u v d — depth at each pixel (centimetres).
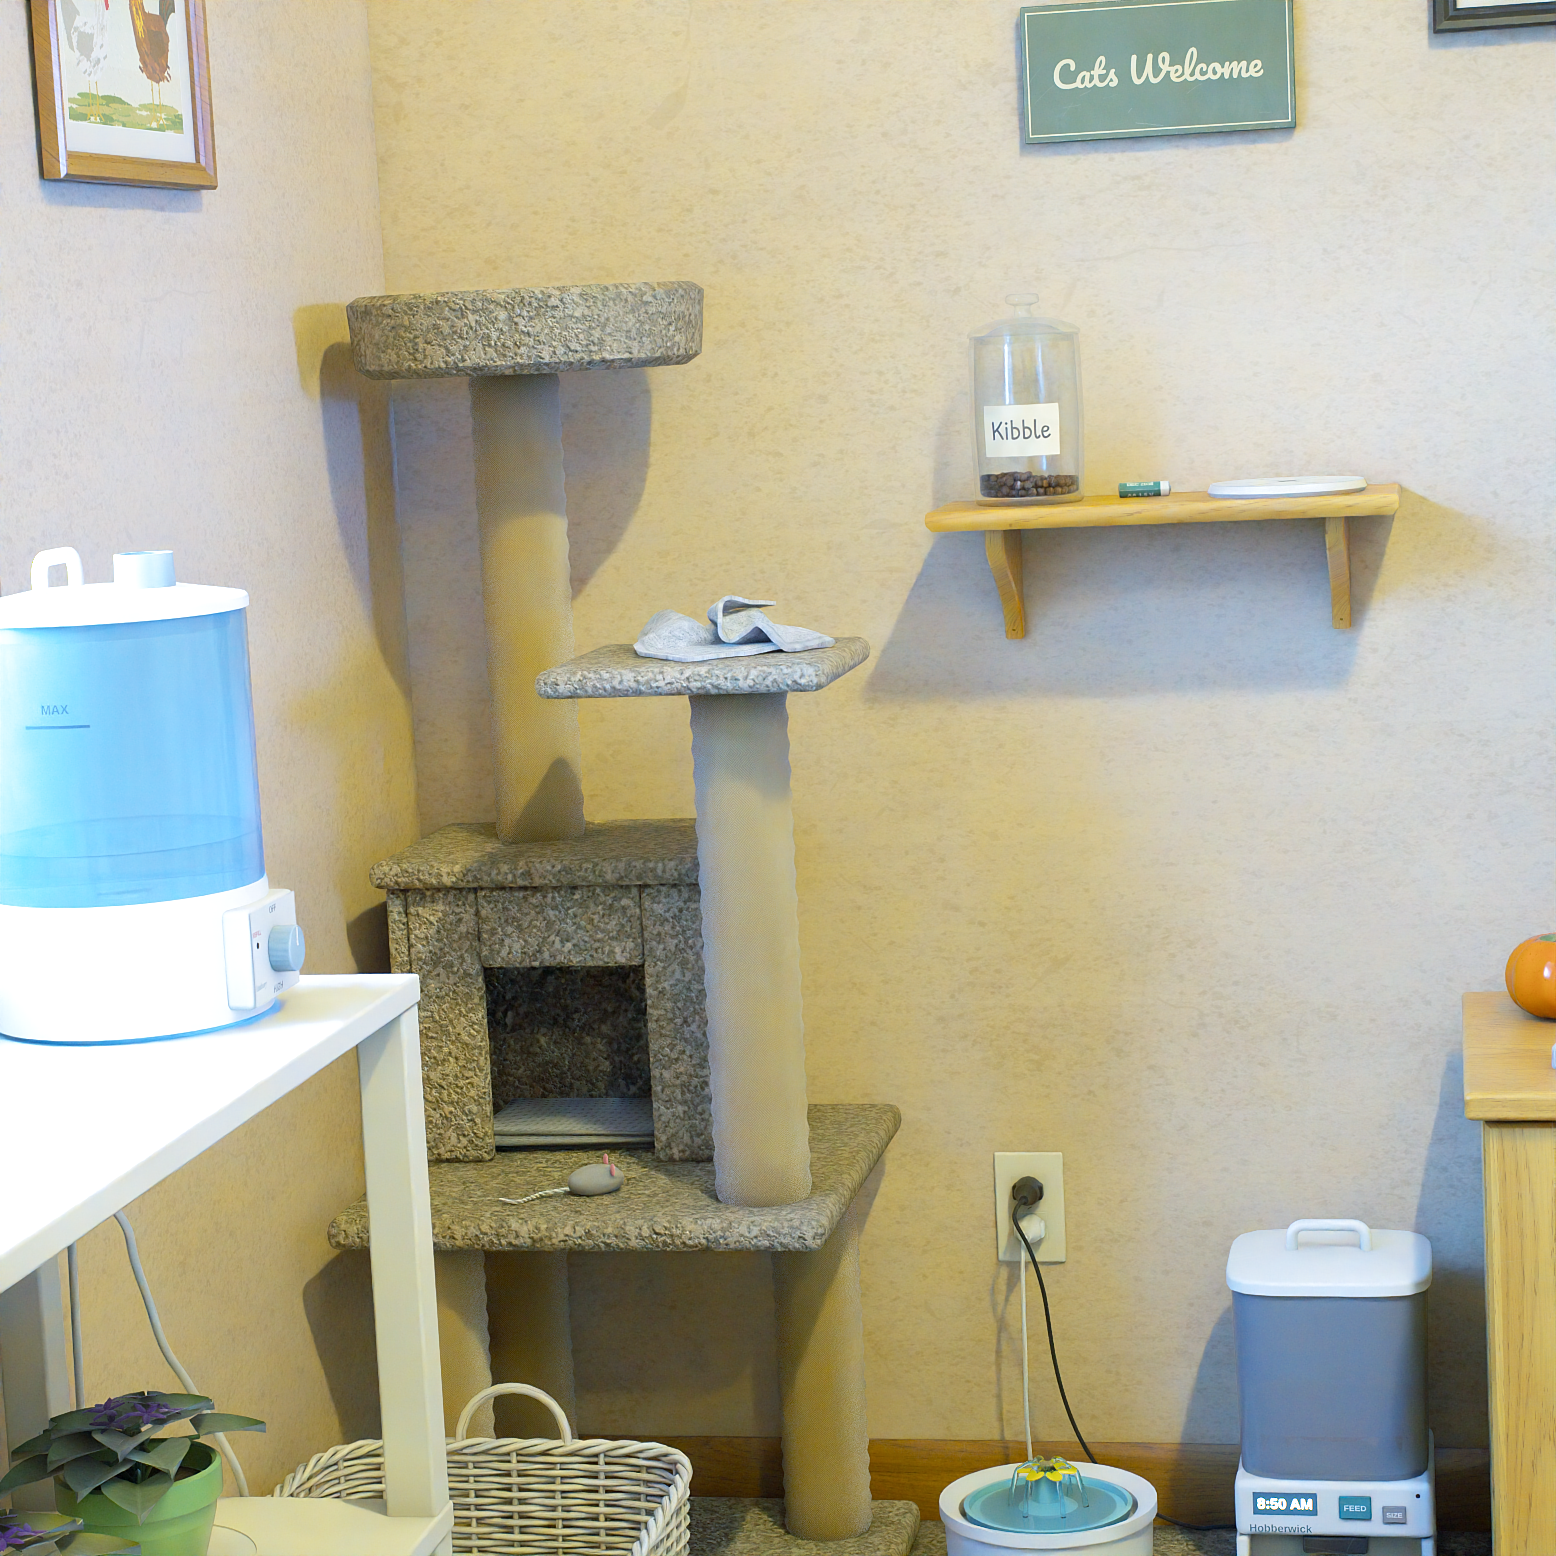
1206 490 336.5
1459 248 328.8
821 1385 338.8
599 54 342.0
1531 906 336.1
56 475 266.0
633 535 348.1
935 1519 355.4
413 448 351.3
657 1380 360.2
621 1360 360.7
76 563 227.7
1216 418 335.4
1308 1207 344.5
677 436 345.8
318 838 324.8
